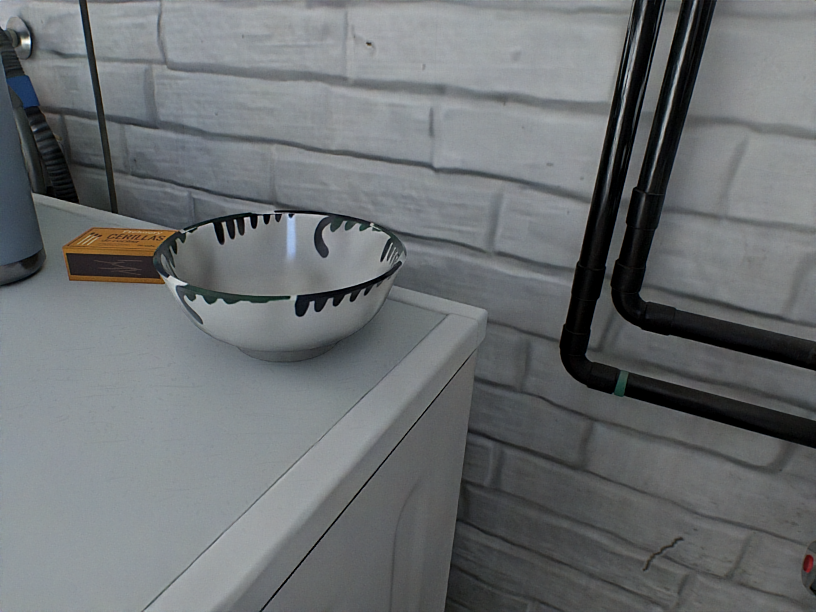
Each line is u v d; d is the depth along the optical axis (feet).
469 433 2.115
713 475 1.713
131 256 1.427
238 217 1.333
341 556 0.941
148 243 1.464
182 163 2.288
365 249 1.321
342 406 1.028
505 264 1.789
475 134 1.662
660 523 1.860
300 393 1.057
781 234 1.404
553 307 1.764
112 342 1.186
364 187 1.906
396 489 1.112
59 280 1.451
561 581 2.150
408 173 1.826
